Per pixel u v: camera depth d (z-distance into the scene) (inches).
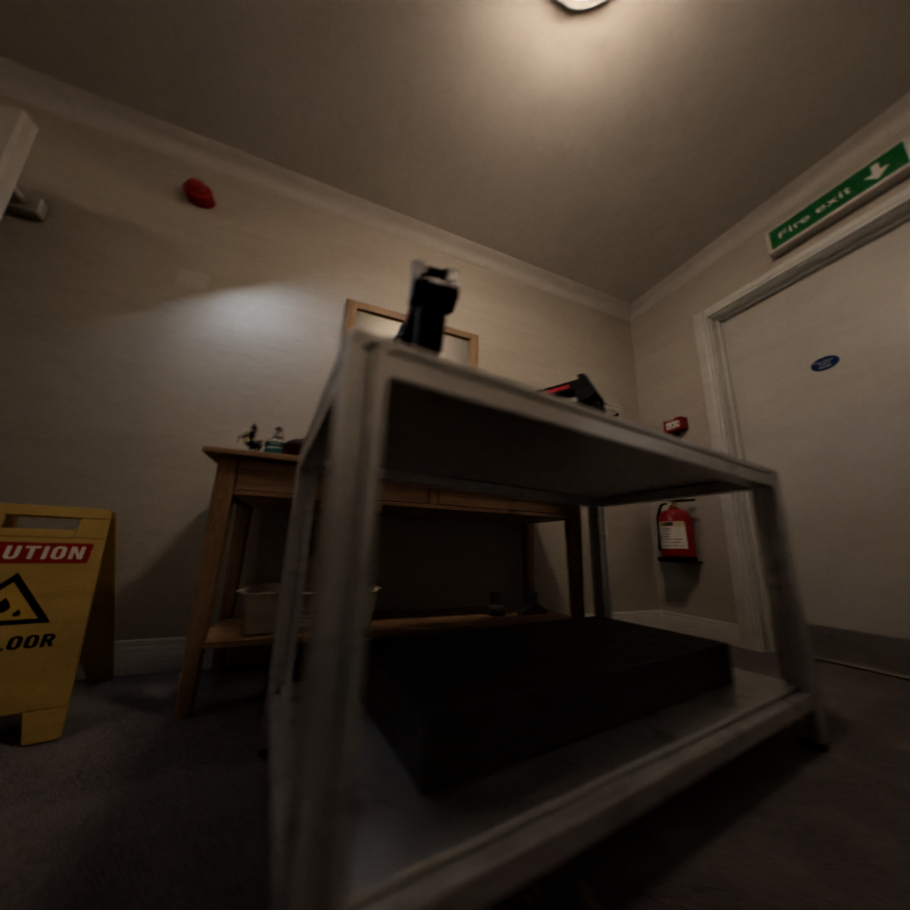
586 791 13.89
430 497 37.74
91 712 27.20
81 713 27.00
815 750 24.34
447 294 22.70
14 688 23.31
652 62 38.81
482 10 35.38
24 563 26.38
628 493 39.39
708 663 24.66
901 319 42.74
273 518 43.36
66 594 26.80
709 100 41.91
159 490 39.52
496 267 65.94
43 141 42.12
